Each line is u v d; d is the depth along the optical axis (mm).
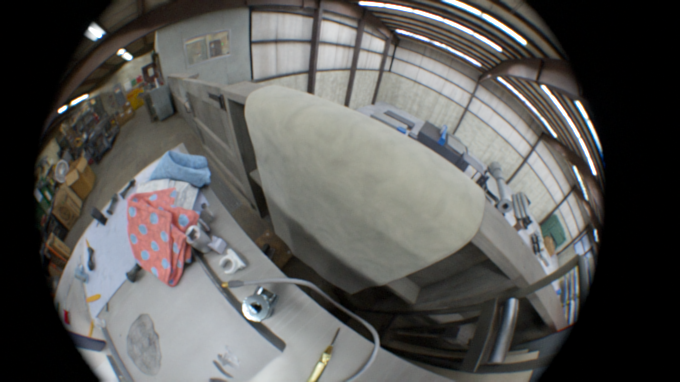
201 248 209
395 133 337
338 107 394
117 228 196
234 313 177
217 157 1539
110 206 205
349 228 463
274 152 512
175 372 80
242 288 204
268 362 140
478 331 166
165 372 69
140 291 146
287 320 184
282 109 398
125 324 86
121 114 2813
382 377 128
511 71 1715
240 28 2718
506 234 214
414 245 336
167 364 83
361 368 141
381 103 13054
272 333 169
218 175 1648
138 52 2243
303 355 153
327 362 142
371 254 482
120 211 225
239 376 115
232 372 117
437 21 3010
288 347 159
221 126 937
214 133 1149
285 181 552
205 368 108
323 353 151
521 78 1227
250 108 465
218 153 1406
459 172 280
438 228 265
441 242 273
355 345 166
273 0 2402
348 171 347
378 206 344
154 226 168
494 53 2323
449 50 5616
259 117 455
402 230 339
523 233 5288
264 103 427
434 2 1389
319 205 506
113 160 1710
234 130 716
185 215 202
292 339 167
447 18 2124
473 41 2770
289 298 205
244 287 205
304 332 175
